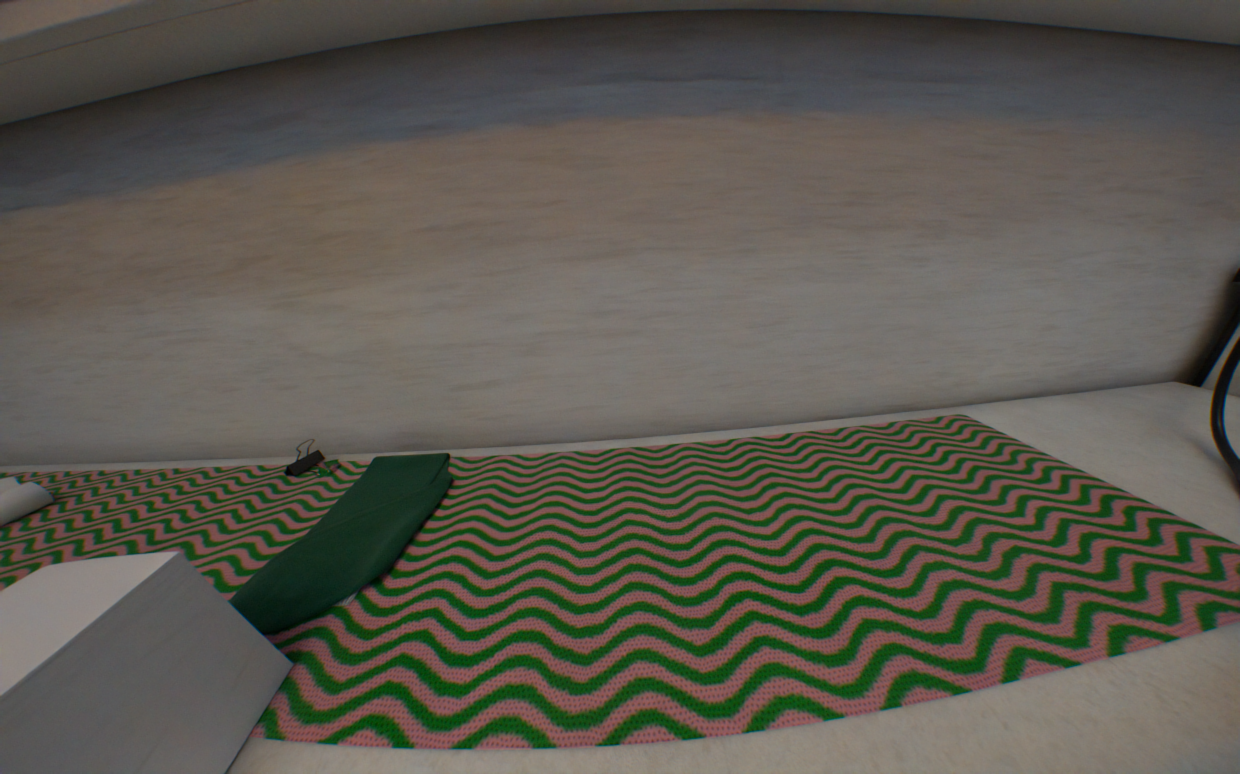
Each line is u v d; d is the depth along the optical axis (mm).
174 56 178
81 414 310
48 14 137
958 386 327
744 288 282
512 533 219
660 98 227
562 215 257
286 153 229
